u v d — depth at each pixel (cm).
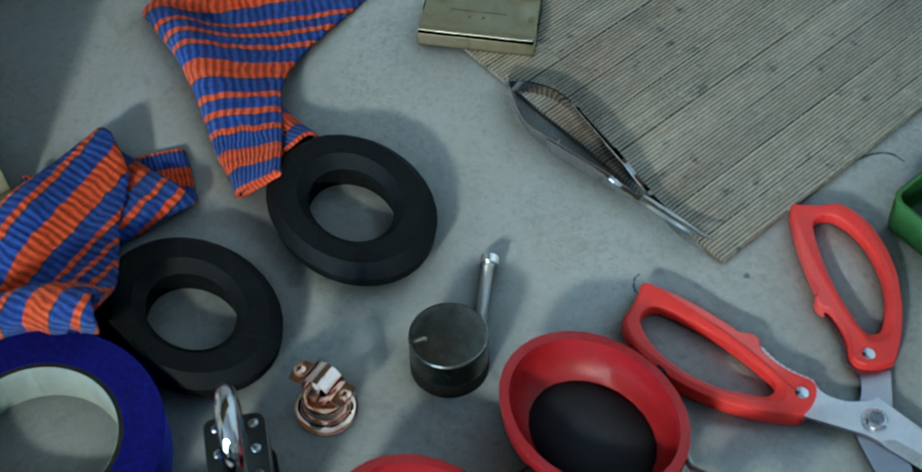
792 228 85.3
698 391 78.9
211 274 82.9
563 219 86.6
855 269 84.3
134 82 93.1
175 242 83.6
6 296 78.7
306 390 78.5
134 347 79.8
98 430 79.4
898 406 79.3
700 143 89.2
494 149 89.6
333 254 83.0
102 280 81.7
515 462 77.9
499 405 79.8
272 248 85.8
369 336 82.4
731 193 87.1
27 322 78.2
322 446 78.6
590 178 88.2
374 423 79.3
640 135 89.6
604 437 77.0
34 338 79.7
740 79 92.0
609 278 84.3
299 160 86.7
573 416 77.8
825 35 93.9
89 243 84.2
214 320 83.1
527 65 92.9
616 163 87.9
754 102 90.9
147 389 77.8
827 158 88.4
